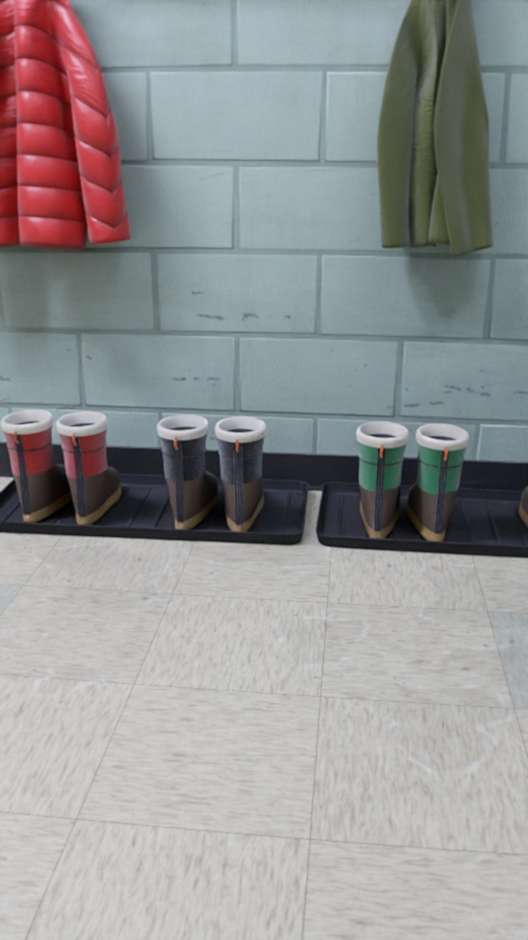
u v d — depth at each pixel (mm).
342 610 1593
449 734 1248
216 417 2132
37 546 1847
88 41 1756
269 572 1738
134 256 2013
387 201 1784
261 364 2072
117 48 1853
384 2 1767
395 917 940
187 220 1969
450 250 1931
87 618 1560
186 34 1829
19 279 2061
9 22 1794
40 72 1765
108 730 1253
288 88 1846
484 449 2087
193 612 1584
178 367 2097
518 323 1971
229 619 1560
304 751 1211
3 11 1780
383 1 1767
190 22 1820
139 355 2097
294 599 1632
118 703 1316
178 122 1895
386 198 1781
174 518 1988
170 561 1783
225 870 1004
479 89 1746
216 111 1879
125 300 2052
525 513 1942
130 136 1916
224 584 1688
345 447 2124
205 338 2064
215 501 2024
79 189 1881
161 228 1982
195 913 944
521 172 1856
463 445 1764
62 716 1283
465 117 1752
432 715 1291
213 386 2105
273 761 1191
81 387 2144
